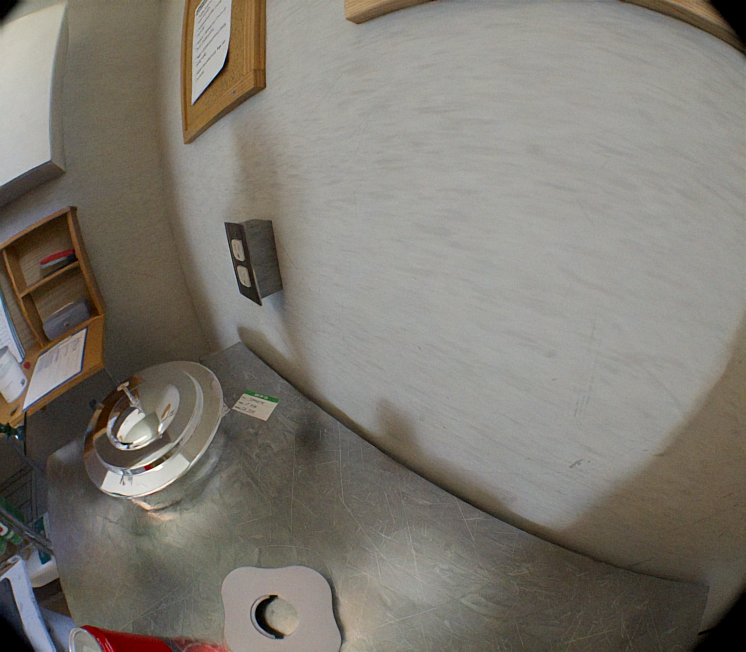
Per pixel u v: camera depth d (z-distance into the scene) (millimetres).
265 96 232
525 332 171
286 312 404
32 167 225
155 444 282
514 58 91
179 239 779
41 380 324
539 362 171
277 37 177
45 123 199
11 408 226
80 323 566
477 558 208
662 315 95
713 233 52
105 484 215
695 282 71
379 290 253
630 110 63
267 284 356
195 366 451
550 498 204
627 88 56
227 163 348
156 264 825
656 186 73
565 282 138
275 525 256
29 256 389
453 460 287
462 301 198
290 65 190
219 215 442
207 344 1112
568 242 127
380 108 165
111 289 702
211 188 425
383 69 145
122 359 796
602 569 137
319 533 251
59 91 216
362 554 228
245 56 196
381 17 117
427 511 271
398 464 334
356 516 271
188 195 543
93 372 398
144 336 859
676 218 70
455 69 117
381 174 195
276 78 209
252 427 389
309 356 414
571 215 119
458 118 136
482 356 206
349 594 185
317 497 294
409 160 174
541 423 187
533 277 152
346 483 312
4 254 265
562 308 146
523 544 208
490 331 192
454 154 151
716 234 51
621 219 98
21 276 367
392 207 203
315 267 305
